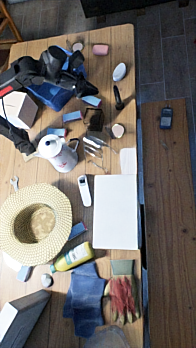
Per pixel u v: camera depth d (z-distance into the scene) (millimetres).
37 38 2515
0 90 804
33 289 1067
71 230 1072
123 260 996
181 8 2213
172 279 1261
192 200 1344
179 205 1353
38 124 1300
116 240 834
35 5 2654
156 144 1479
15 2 2723
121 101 1170
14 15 2686
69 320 999
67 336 985
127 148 1147
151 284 1277
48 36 2489
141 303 958
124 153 1144
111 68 1291
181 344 1179
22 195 1101
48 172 1208
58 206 1051
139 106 2042
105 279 999
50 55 749
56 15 2544
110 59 1308
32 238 1127
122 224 844
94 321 963
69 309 997
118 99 1100
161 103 1546
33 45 1462
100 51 1308
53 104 1224
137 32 2252
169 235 1322
